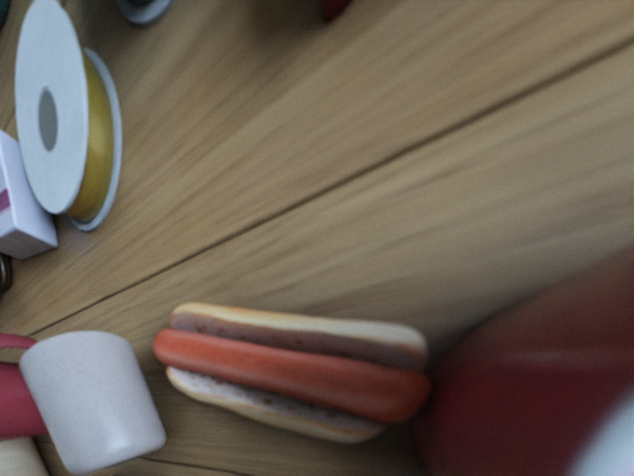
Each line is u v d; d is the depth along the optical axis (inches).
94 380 5.06
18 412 8.34
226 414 6.02
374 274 3.65
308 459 5.21
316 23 3.16
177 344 4.46
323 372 3.30
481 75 2.64
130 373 5.66
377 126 3.16
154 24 4.17
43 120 5.15
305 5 3.17
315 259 3.99
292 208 3.99
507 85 2.58
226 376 4.36
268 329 3.77
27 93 5.14
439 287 3.32
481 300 3.16
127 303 6.65
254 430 5.72
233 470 6.50
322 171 3.60
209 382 4.93
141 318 6.54
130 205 5.59
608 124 2.35
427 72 2.82
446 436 2.29
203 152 4.39
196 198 4.73
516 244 2.87
